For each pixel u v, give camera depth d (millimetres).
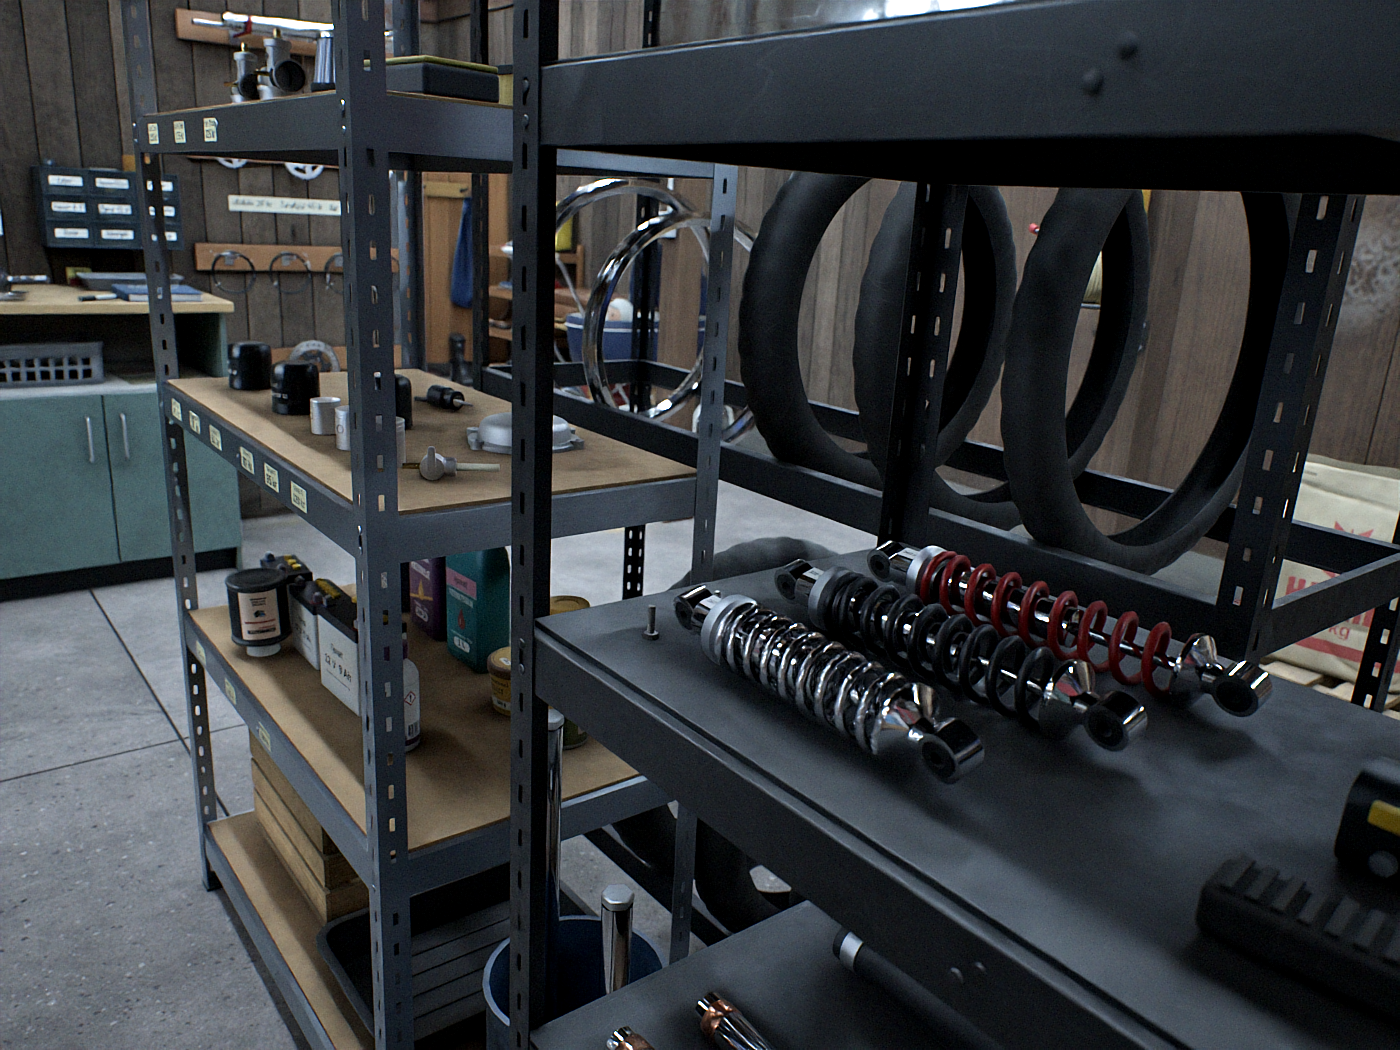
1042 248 982
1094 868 546
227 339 3944
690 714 686
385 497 1059
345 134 958
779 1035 964
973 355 1641
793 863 598
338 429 1323
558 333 6970
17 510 3139
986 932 499
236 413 1499
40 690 2697
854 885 560
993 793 612
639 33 6094
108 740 2479
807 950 1078
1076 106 401
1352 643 2835
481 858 1257
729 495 4944
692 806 670
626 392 6303
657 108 601
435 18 7949
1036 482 1042
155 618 3180
